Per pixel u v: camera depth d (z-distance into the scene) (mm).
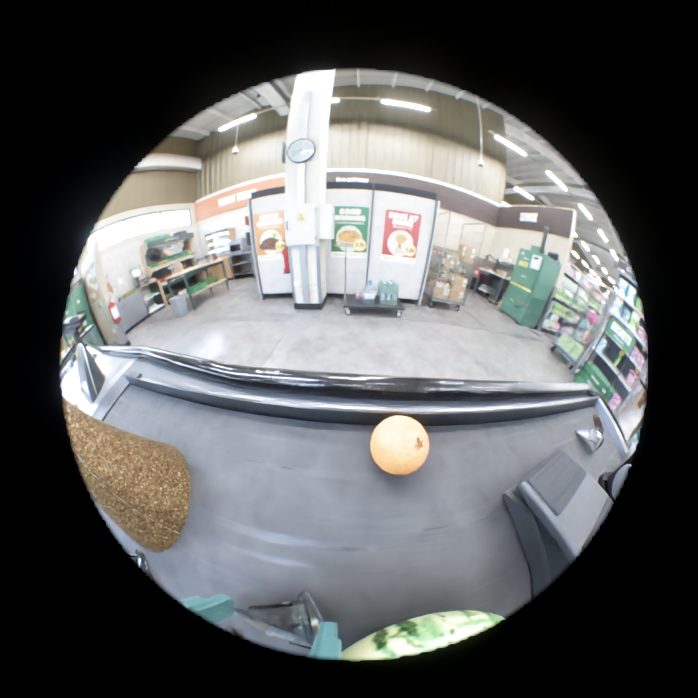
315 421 194
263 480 134
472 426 189
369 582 74
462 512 114
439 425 195
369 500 129
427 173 3144
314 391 213
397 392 211
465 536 96
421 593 62
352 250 2483
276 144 2518
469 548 86
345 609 54
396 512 120
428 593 61
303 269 2179
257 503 117
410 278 2727
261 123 1820
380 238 2342
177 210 2742
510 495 108
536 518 73
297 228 1761
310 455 160
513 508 98
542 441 158
